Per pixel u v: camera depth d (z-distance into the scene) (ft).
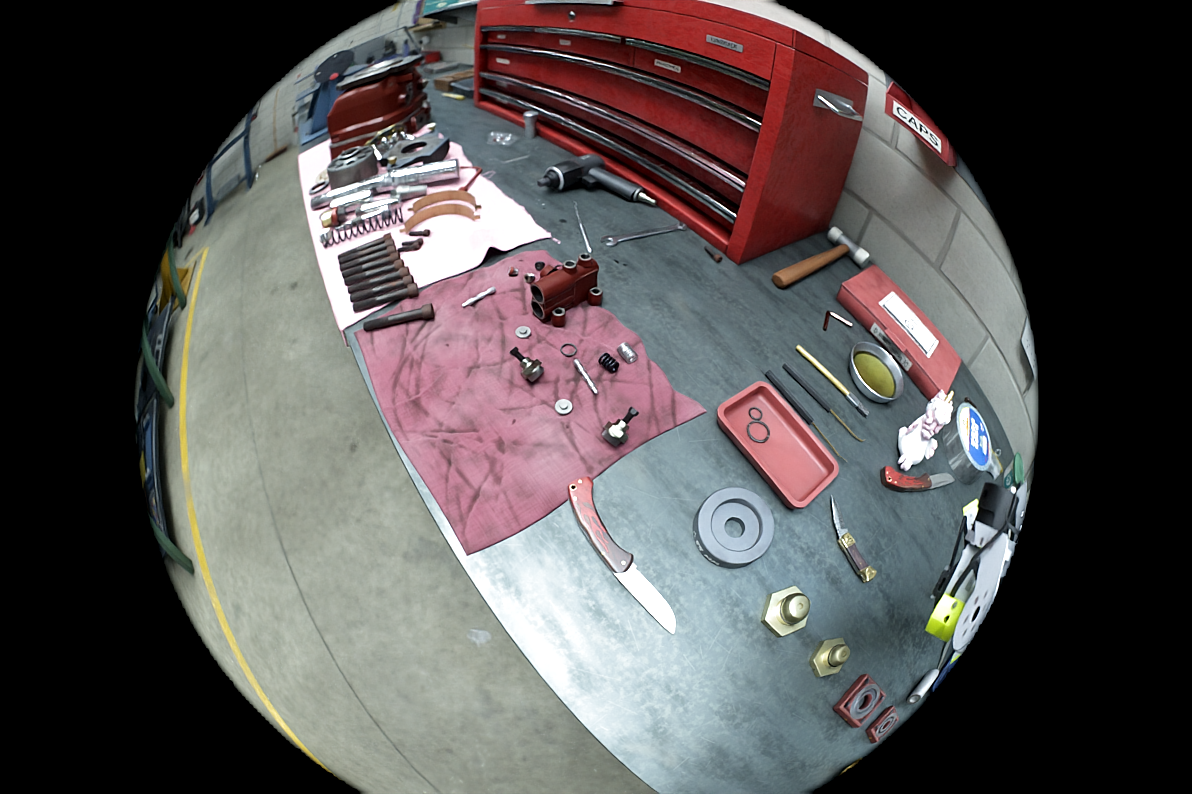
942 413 1.474
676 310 2.098
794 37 1.041
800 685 1.179
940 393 1.529
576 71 2.500
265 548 3.953
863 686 1.082
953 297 2.145
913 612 1.288
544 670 1.228
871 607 1.332
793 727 1.072
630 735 1.102
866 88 1.531
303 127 4.141
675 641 1.300
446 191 2.491
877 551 1.468
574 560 1.445
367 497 4.499
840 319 2.158
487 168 2.832
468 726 3.239
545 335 1.954
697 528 1.468
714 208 2.257
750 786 0.915
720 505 1.535
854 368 1.890
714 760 1.024
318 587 3.842
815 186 2.162
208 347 5.545
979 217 1.454
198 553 3.596
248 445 4.655
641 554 1.468
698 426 1.756
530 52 2.585
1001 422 1.991
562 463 1.629
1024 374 1.547
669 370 1.897
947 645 1.100
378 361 1.832
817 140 1.793
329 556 4.064
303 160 3.257
